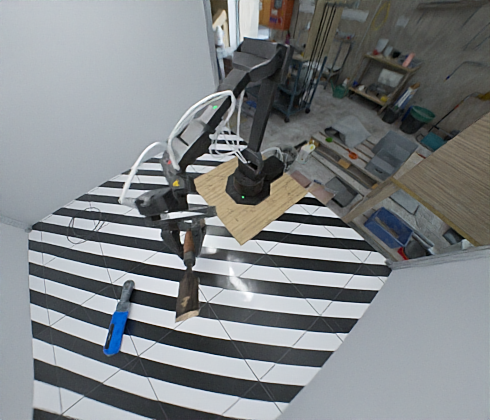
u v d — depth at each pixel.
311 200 0.617
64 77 0.373
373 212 1.235
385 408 0.194
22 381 0.321
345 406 0.237
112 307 0.435
